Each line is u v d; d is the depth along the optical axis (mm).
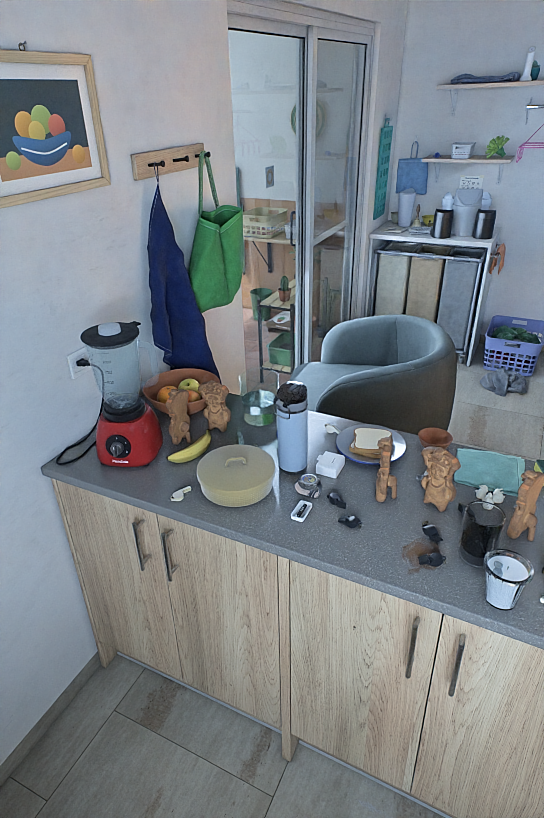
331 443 1620
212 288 1951
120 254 1672
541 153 3673
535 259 3972
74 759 1755
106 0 1446
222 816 1610
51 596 1714
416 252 4014
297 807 1625
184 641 1684
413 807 1620
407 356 3055
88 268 1567
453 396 2683
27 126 1296
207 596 1517
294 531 1303
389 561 1216
